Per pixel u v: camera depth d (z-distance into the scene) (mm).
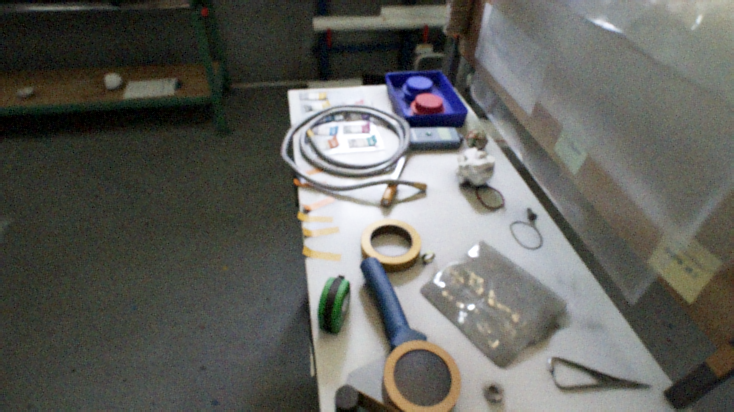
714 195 302
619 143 385
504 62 576
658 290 1806
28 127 2544
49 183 2169
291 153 2452
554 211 2162
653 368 594
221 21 2709
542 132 504
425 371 525
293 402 1395
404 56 3061
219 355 1508
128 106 2354
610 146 396
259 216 2048
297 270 1809
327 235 763
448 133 990
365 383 559
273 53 2921
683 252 356
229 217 2035
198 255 1850
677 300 536
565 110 456
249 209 2083
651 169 353
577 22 437
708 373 497
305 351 1532
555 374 582
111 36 2643
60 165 2283
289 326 1606
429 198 851
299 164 919
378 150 969
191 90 2467
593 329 638
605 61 398
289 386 1435
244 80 3015
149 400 1382
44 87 2423
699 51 323
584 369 588
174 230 1956
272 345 1545
